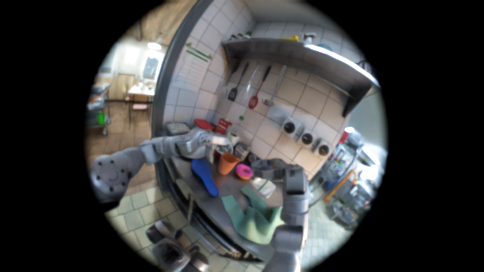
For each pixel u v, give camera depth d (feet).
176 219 2.064
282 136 1.817
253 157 2.044
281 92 1.713
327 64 0.721
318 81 1.215
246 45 1.366
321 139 1.262
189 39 1.077
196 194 0.958
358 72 0.362
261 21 1.496
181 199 1.781
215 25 1.135
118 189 0.172
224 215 0.851
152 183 2.672
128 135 3.638
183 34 0.914
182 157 1.389
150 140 0.658
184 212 2.052
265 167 2.029
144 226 1.207
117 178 0.194
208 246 1.662
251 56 1.773
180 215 2.269
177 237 1.491
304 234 0.277
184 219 2.210
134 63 4.828
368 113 1.524
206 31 1.146
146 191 2.240
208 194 1.034
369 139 2.452
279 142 1.865
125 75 4.715
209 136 0.919
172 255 0.316
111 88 3.900
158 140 0.670
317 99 1.304
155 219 1.640
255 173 1.008
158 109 1.486
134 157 0.406
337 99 1.047
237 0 0.762
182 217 2.240
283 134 1.683
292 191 0.489
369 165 3.657
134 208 1.434
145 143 0.612
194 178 1.158
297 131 1.626
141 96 3.920
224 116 2.675
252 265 1.252
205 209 0.840
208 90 2.248
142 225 1.188
